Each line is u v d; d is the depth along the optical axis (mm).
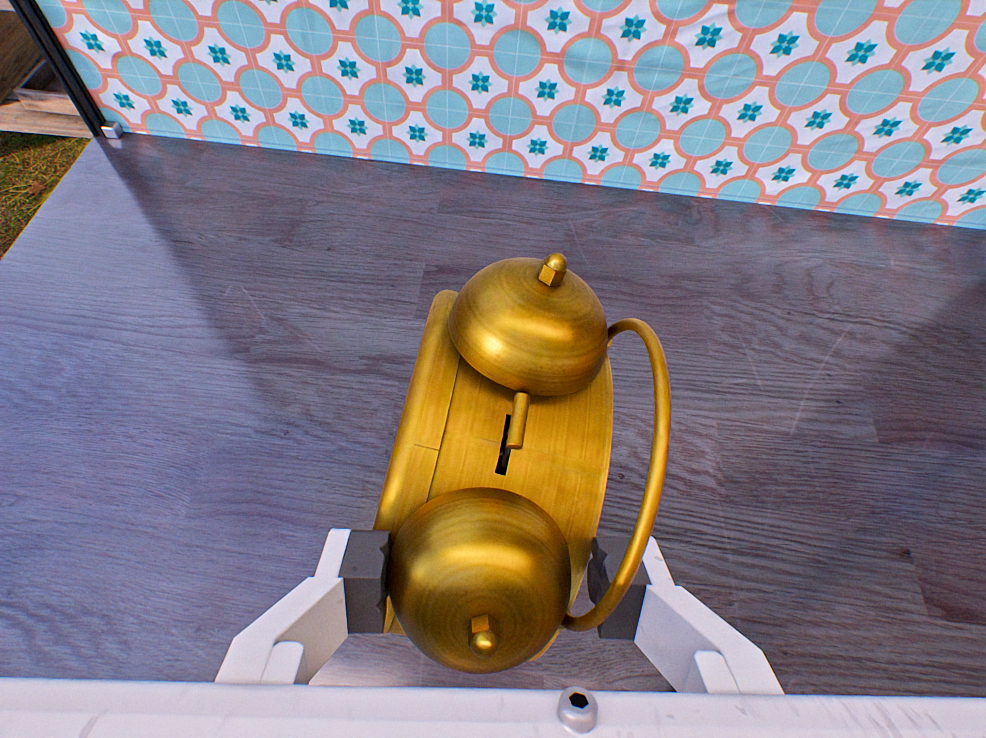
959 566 555
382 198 797
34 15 695
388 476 143
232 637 499
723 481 593
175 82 770
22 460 577
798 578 544
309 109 780
